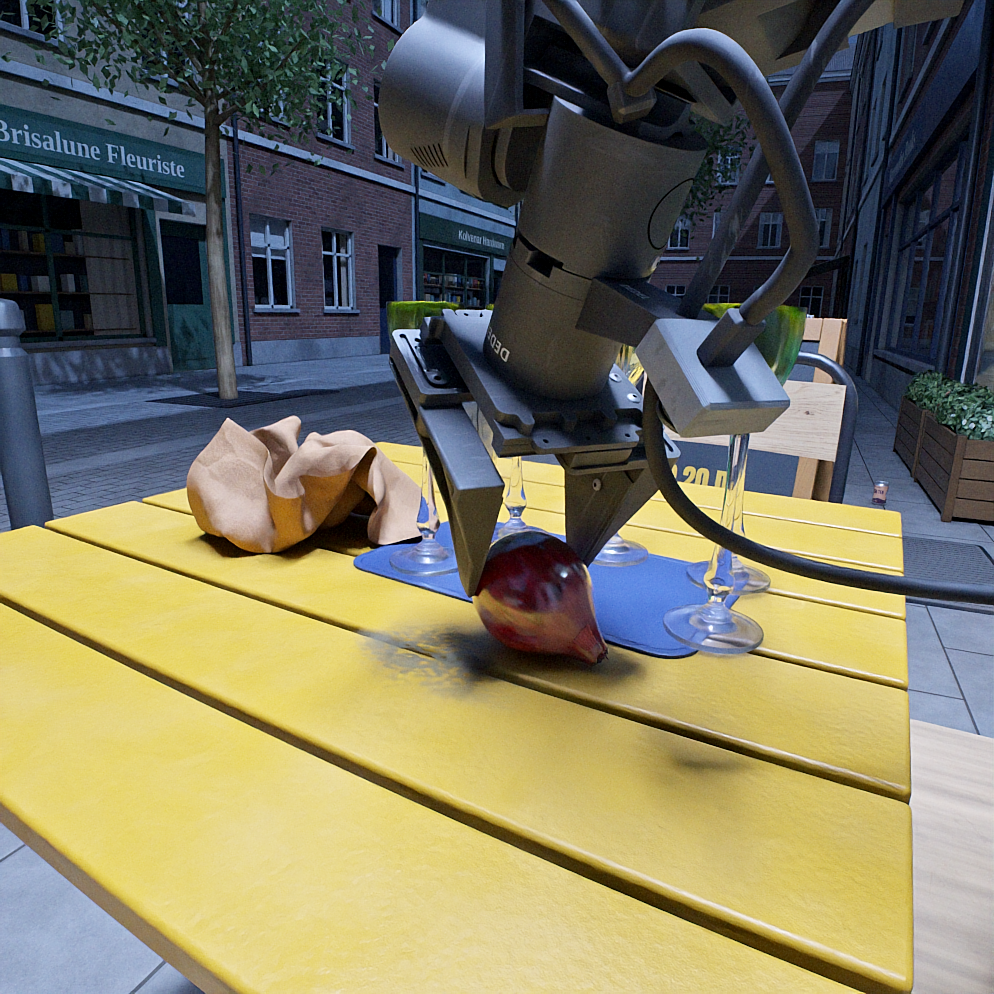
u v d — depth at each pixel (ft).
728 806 0.738
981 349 14.460
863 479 12.646
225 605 1.235
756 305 0.581
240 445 1.524
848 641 1.127
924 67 23.603
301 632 1.137
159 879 0.623
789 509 1.926
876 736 0.863
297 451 1.611
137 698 0.926
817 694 0.964
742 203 0.628
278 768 0.791
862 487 12.022
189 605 1.231
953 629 6.404
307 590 1.311
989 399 10.193
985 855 1.045
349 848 0.672
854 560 1.519
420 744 0.843
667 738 0.861
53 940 3.014
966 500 9.779
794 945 0.571
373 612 1.219
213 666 1.019
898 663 1.053
